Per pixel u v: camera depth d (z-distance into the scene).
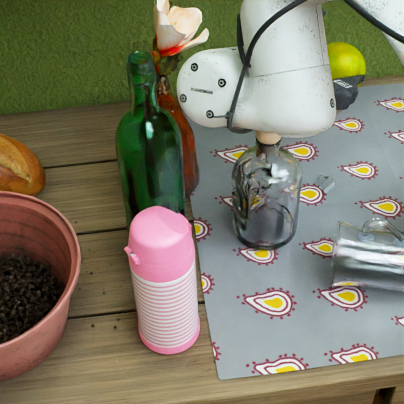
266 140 0.877
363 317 0.908
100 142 1.135
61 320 0.856
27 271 0.965
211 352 0.882
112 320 0.916
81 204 1.049
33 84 1.172
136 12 1.104
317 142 1.122
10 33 1.101
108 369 0.869
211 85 0.709
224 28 1.144
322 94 0.675
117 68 1.172
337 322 0.904
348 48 0.955
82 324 0.912
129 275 0.963
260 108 0.687
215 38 1.155
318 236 0.997
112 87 1.197
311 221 1.014
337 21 1.160
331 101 0.684
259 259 0.973
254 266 0.965
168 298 0.801
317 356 0.872
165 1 0.926
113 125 1.161
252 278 0.952
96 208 1.044
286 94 0.669
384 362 0.866
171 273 0.773
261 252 0.981
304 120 0.673
